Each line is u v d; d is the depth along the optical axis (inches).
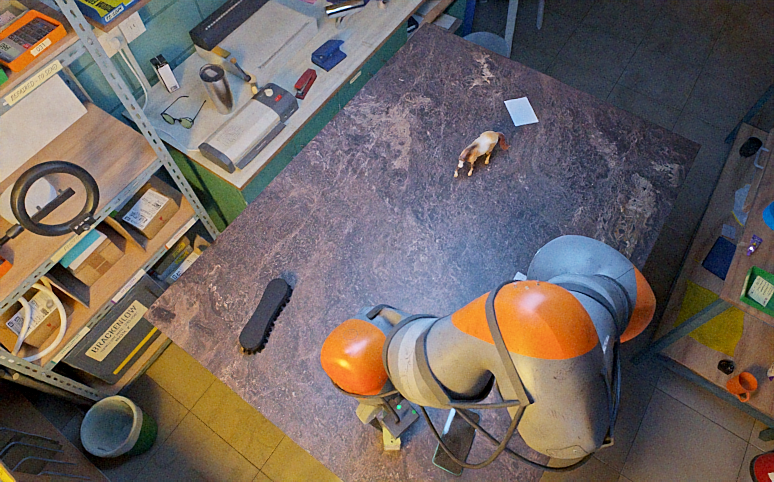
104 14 55.26
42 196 57.55
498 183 61.57
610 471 76.36
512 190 61.02
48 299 63.57
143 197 71.90
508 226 58.54
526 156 63.53
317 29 79.97
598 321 27.92
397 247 57.45
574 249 37.02
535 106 67.66
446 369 26.66
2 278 54.18
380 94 69.30
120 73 70.43
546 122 66.23
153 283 75.51
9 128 58.95
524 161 63.15
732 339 79.07
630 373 83.55
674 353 78.34
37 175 46.70
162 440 79.82
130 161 61.73
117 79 52.02
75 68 64.39
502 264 56.14
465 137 65.25
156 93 74.98
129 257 70.29
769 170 67.41
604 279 32.61
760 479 73.44
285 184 62.11
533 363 22.24
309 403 49.14
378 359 33.78
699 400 81.19
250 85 75.41
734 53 120.58
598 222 58.58
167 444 79.49
